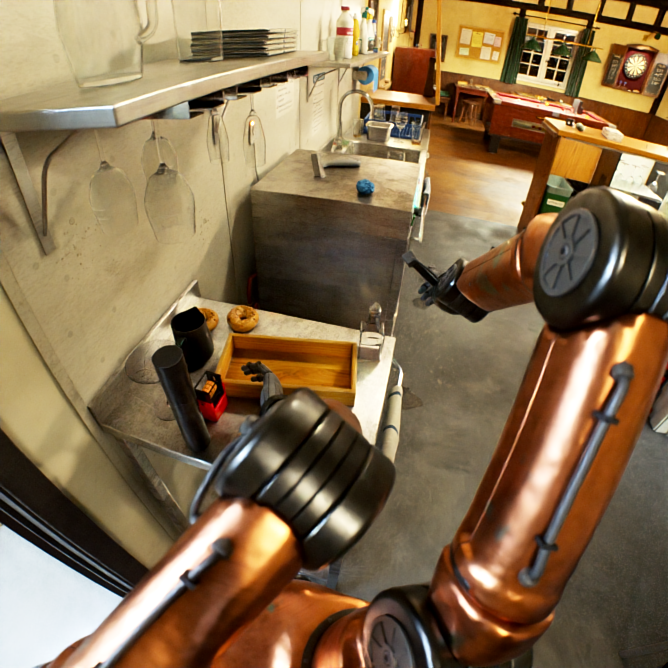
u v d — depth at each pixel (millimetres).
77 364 673
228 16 884
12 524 699
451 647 220
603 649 1053
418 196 1696
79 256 632
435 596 247
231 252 1258
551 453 201
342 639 311
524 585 194
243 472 210
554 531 188
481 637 206
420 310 2512
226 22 884
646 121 6523
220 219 1136
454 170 4754
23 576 1173
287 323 1015
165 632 179
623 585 1209
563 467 194
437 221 3542
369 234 1195
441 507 1512
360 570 1316
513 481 220
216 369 815
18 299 516
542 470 203
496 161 5254
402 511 1501
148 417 771
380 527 1449
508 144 6163
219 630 185
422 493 1563
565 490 193
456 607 223
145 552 1009
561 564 196
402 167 1414
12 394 533
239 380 795
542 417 214
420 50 4095
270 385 641
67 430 669
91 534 744
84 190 608
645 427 1790
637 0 5298
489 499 239
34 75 450
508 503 217
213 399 756
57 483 651
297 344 900
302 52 789
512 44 6501
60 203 563
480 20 6413
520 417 238
